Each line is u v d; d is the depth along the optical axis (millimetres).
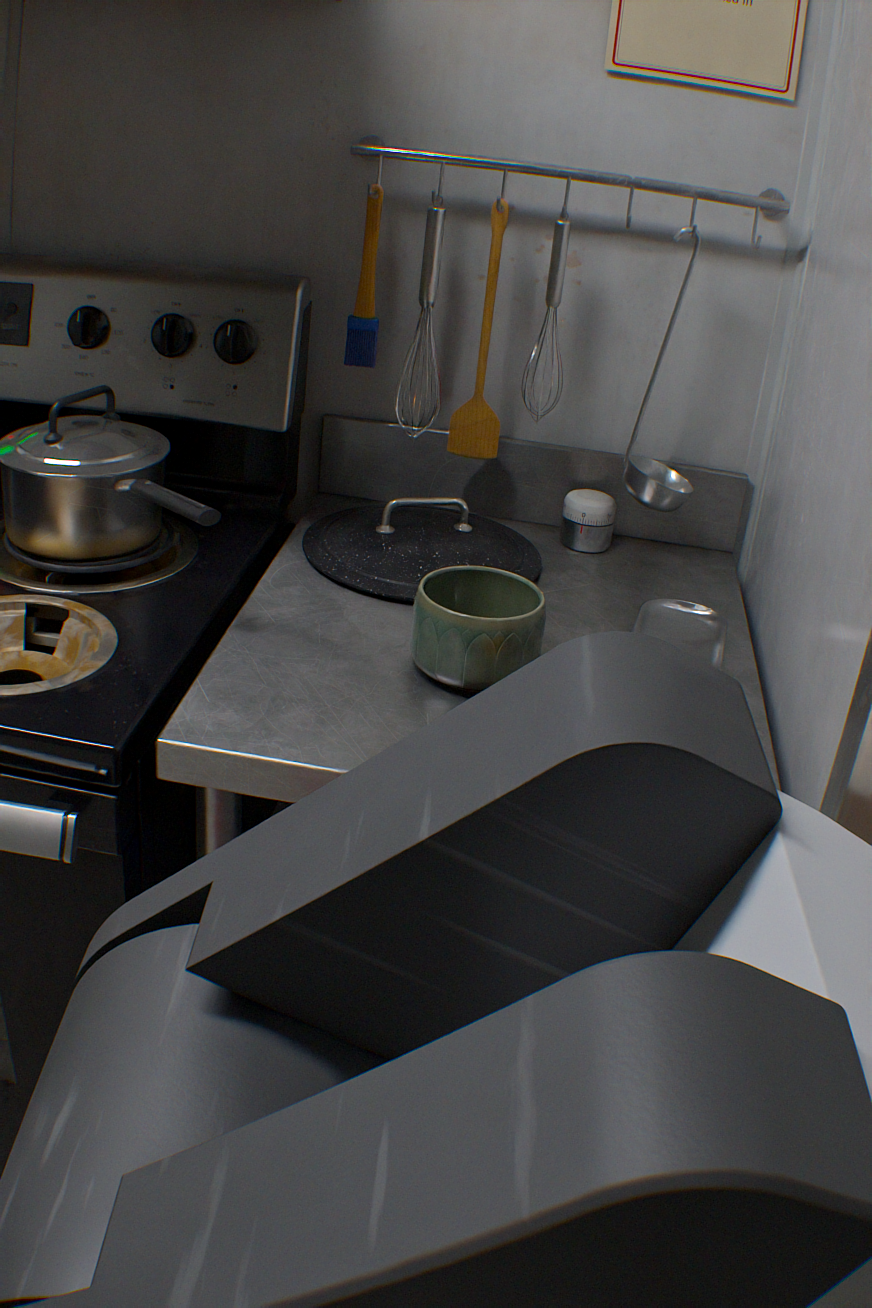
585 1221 84
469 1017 155
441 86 1309
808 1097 93
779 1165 84
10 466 1195
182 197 1398
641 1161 84
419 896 147
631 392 1438
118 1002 160
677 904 146
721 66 1254
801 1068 96
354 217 1387
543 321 1353
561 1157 89
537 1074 98
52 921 1065
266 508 1427
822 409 1159
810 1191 83
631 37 1253
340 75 1315
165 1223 111
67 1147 136
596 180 1288
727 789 138
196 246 1423
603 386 1439
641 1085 91
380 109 1328
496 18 1267
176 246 1425
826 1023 103
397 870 145
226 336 1341
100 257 1441
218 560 1312
